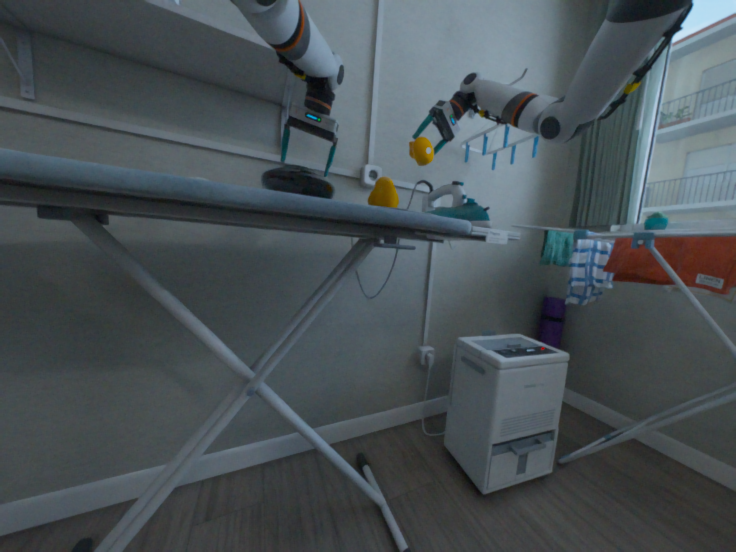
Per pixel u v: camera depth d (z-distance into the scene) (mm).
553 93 1351
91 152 640
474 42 1094
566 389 1454
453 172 1134
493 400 792
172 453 801
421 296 1144
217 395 835
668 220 1127
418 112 1021
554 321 1412
